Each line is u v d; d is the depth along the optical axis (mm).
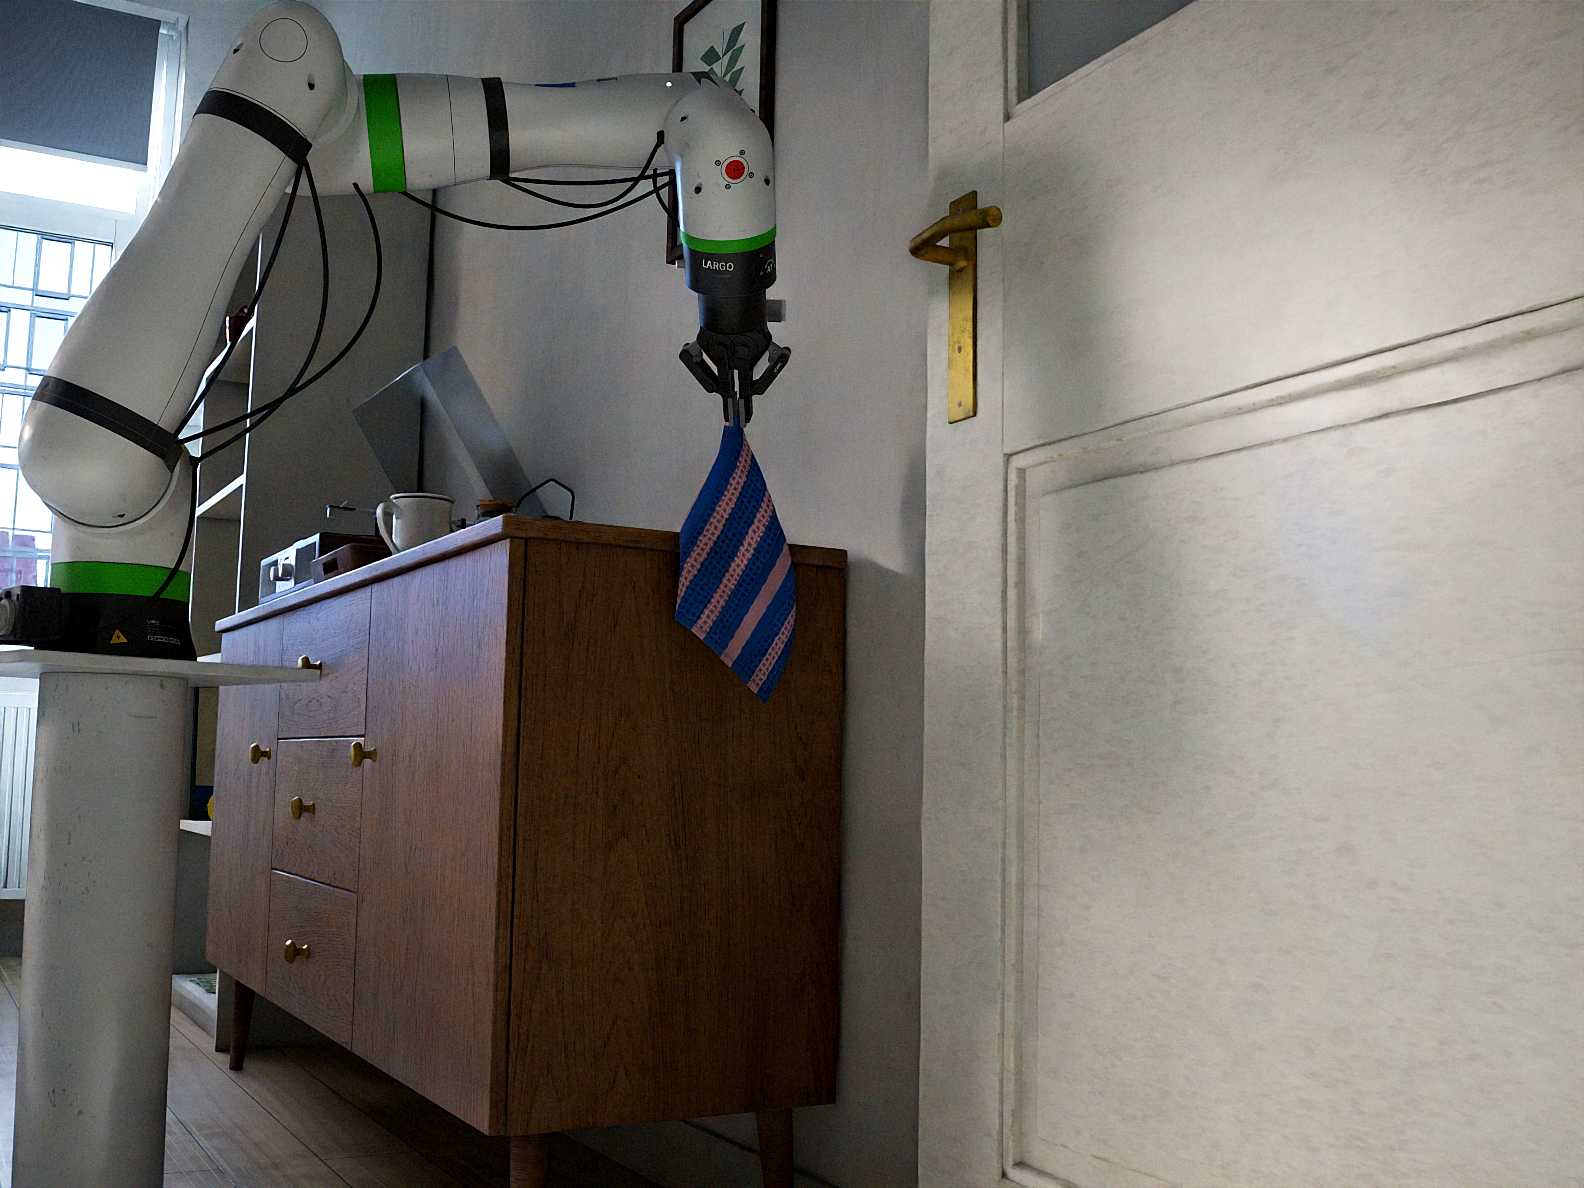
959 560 1410
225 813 2888
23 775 4451
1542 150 906
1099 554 1249
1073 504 1283
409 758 1934
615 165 1727
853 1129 1817
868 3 1974
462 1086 1691
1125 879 1194
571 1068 1666
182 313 1391
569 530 1710
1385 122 1012
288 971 2393
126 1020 1477
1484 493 935
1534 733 893
